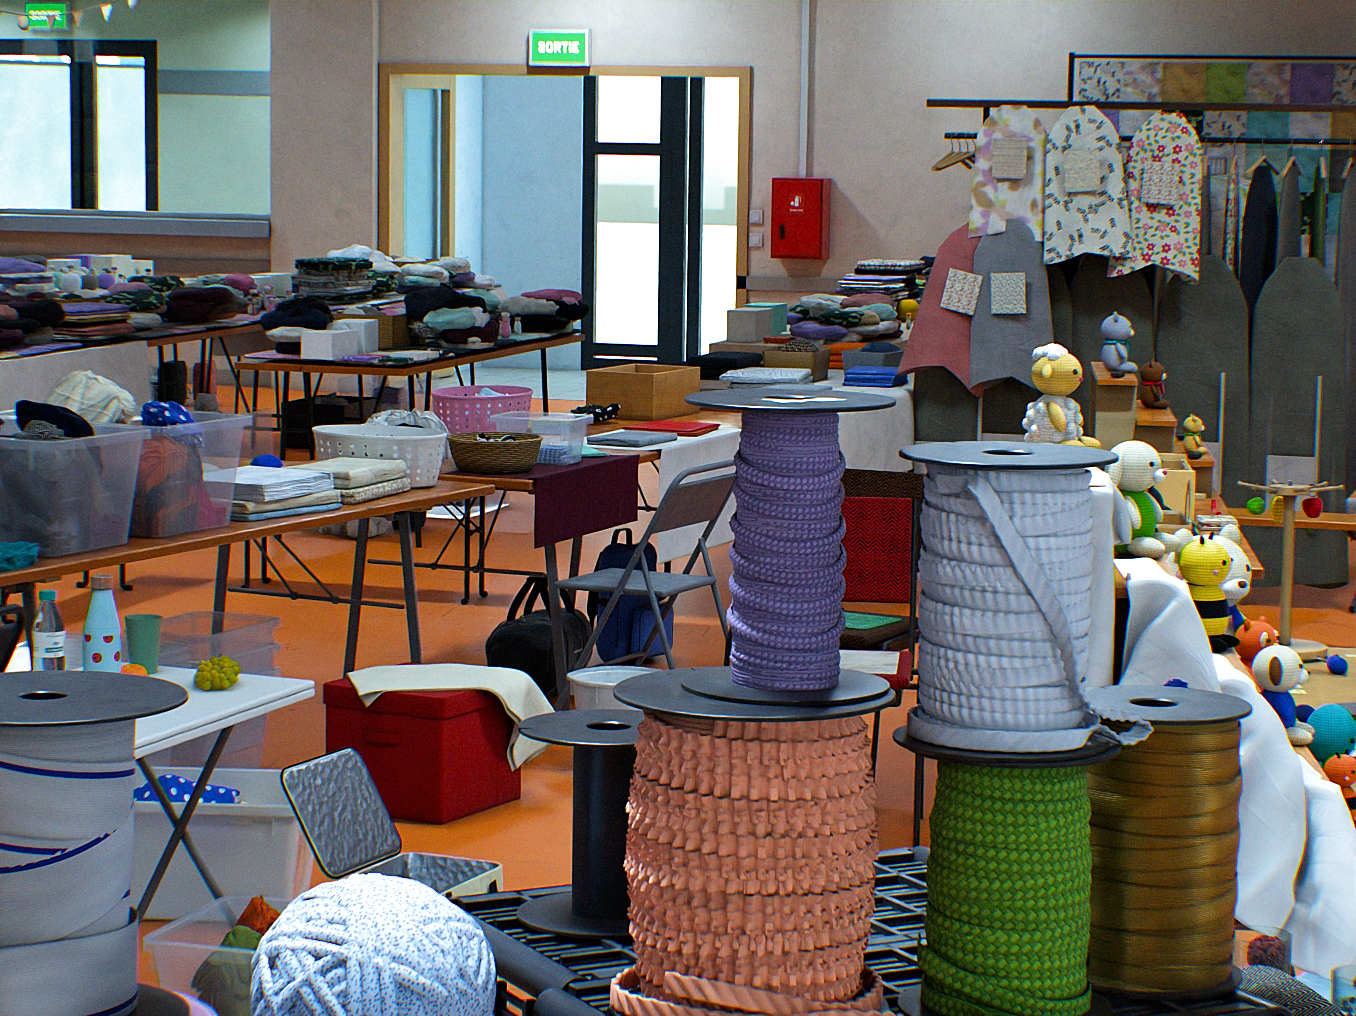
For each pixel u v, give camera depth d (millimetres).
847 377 12346
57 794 1798
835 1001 1755
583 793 1970
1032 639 1735
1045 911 1753
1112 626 4401
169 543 7776
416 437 8878
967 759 1731
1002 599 1729
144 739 5939
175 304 14706
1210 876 1829
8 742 1793
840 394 1791
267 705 6373
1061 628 1727
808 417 1744
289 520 8230
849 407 1718
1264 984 1930
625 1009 1765
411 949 1772
